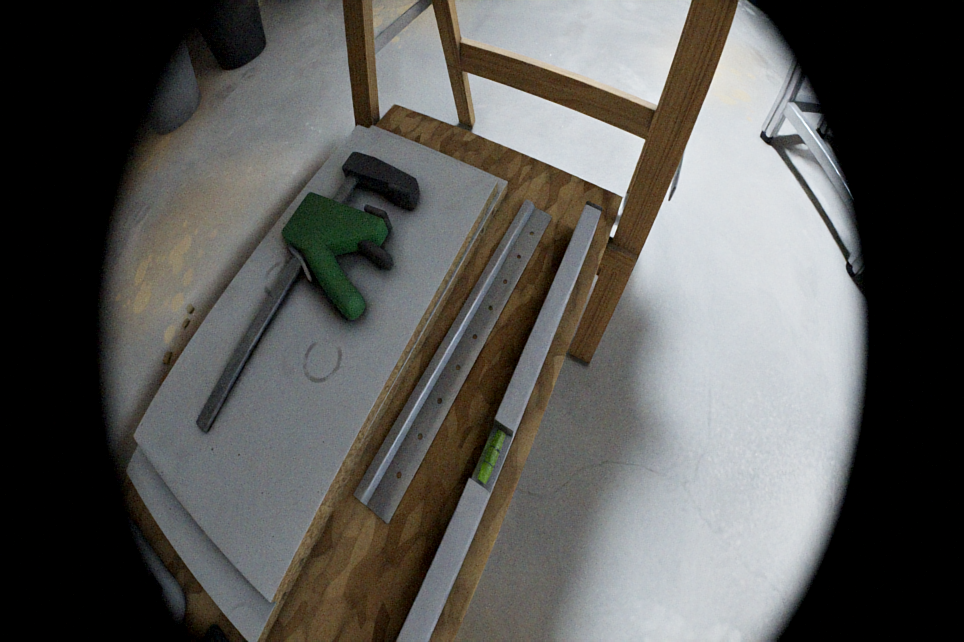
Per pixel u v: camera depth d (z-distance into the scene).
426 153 0.506
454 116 0.988
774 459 0.591
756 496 0.568
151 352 0.707
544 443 0.620
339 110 1.021
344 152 0.514
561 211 0.504
